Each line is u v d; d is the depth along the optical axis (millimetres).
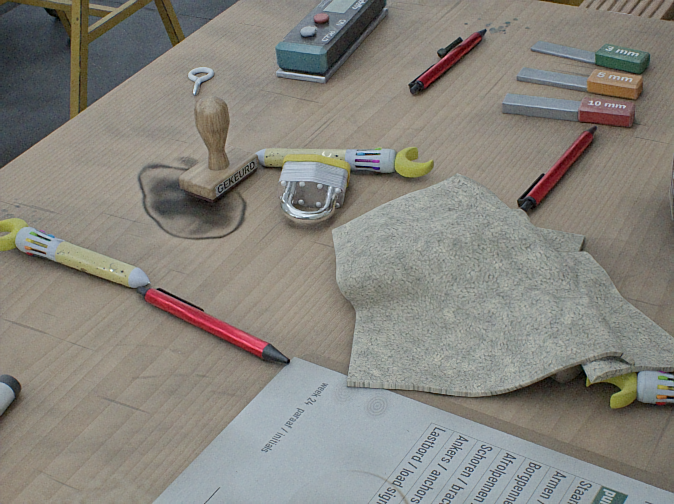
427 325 803
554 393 752
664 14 2051
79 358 810
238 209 949
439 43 1168
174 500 694
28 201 979
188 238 920
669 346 775
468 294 783
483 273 785
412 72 1122
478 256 789
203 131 943
